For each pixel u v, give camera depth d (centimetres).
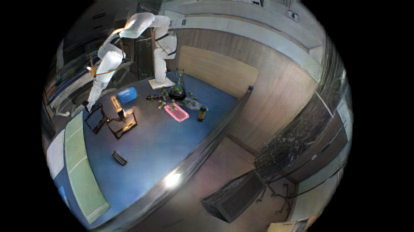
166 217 57.0
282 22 32.7
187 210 67.1
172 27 97.1
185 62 110.8
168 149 40.8
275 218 47.5
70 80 42.3
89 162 22.6
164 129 47.8
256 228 44.3
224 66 85.1
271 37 45.9
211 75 99.5
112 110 48.5
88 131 33.0
